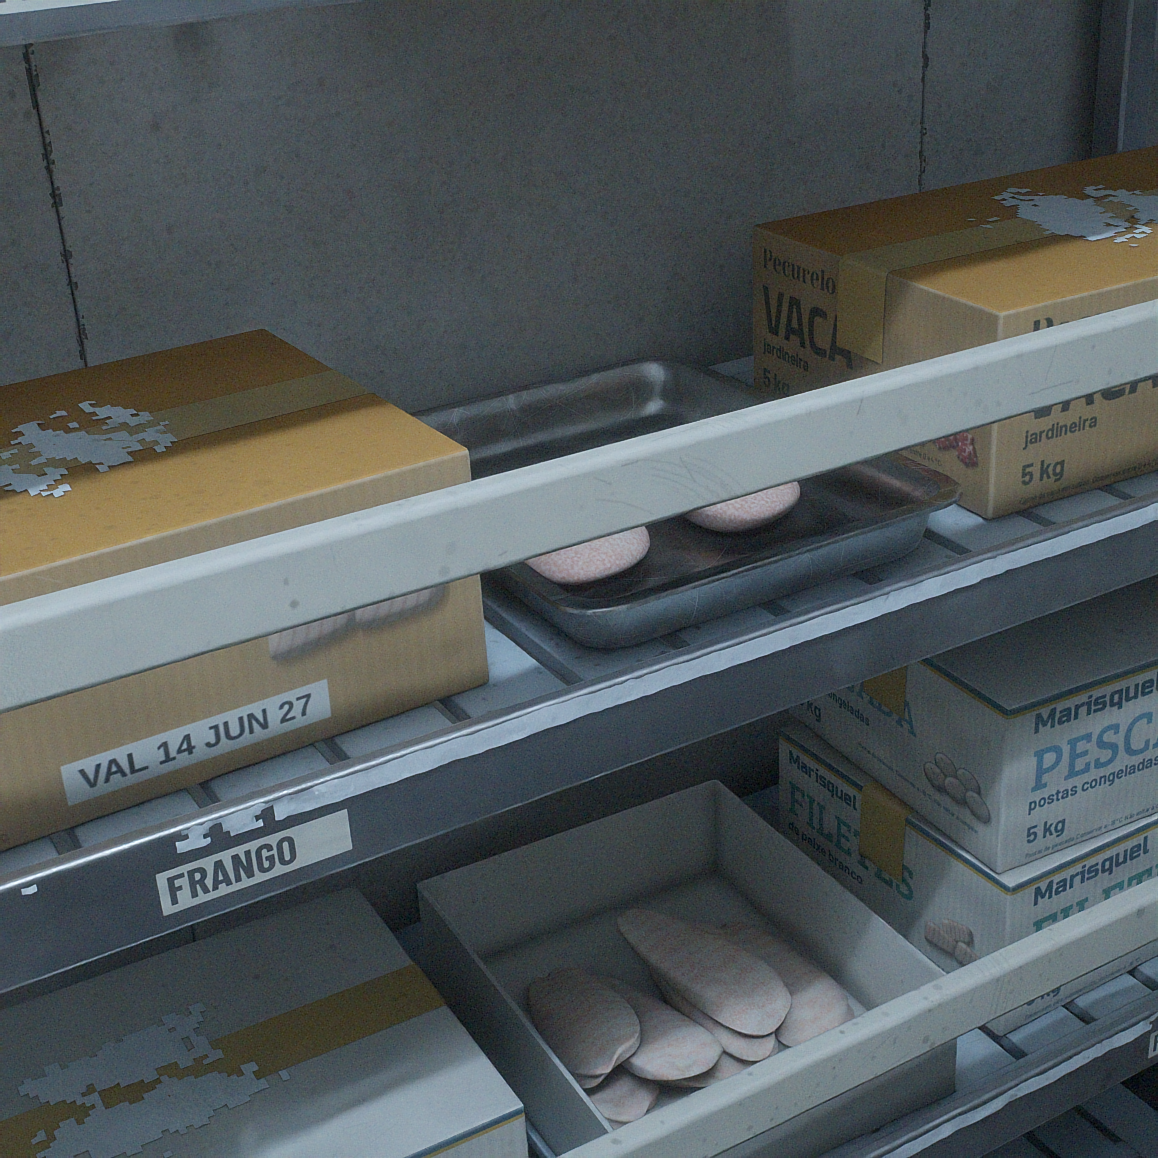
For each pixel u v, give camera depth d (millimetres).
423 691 853
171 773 792
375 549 714
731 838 1347
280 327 1139
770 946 1274
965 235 1112
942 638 942
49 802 763
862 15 1287
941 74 1344
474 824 1373
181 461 824
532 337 1240
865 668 920
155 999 1084
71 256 1054
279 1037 1044
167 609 675
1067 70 1408
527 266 1217
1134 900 1095
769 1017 1178
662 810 1334
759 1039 1171
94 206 1050
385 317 1175
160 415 884
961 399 854
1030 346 867
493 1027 1168
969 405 858
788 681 894
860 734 1264
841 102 1305
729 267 1307
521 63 1160
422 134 1142
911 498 997
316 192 1118
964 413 859
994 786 1128
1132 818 1194
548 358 1253
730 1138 967
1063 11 1384
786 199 1311
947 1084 1143
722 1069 1160
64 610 655
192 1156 959
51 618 652
